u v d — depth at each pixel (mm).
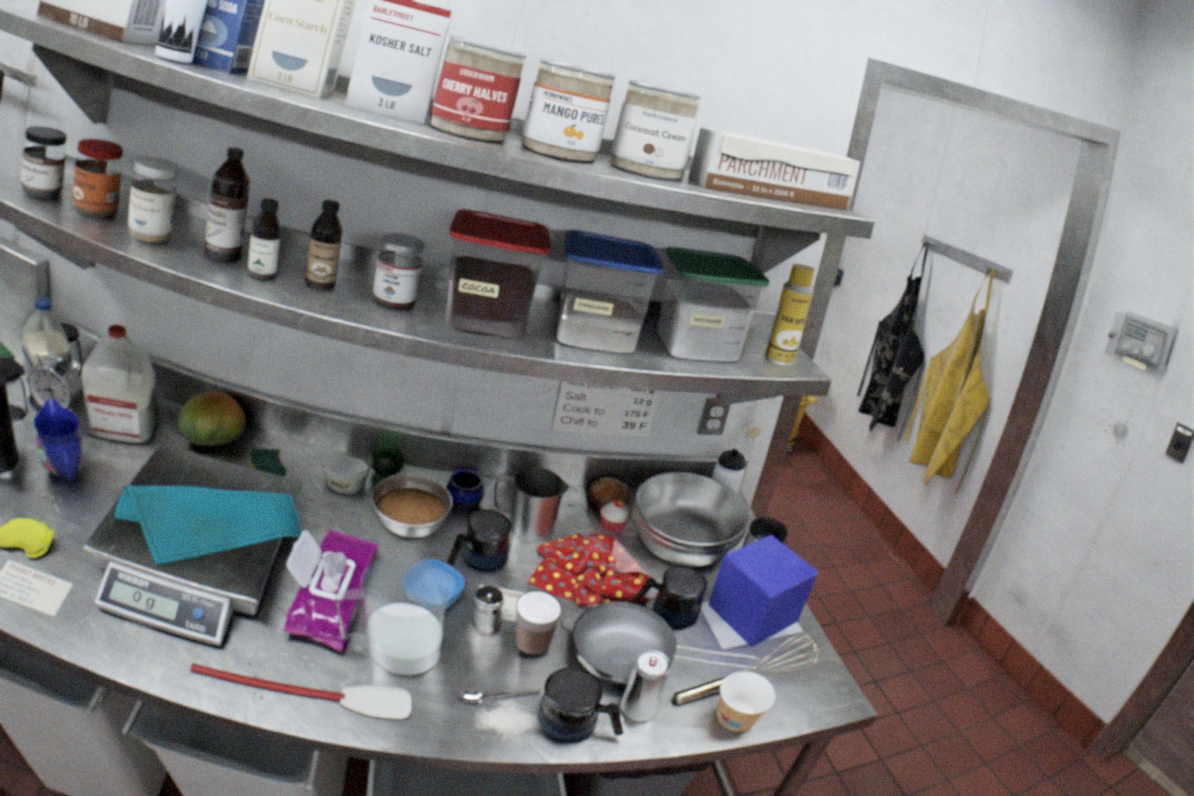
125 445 671
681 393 1305
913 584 1876
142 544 463
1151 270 1578
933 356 2408
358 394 1059
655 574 935
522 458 1143
